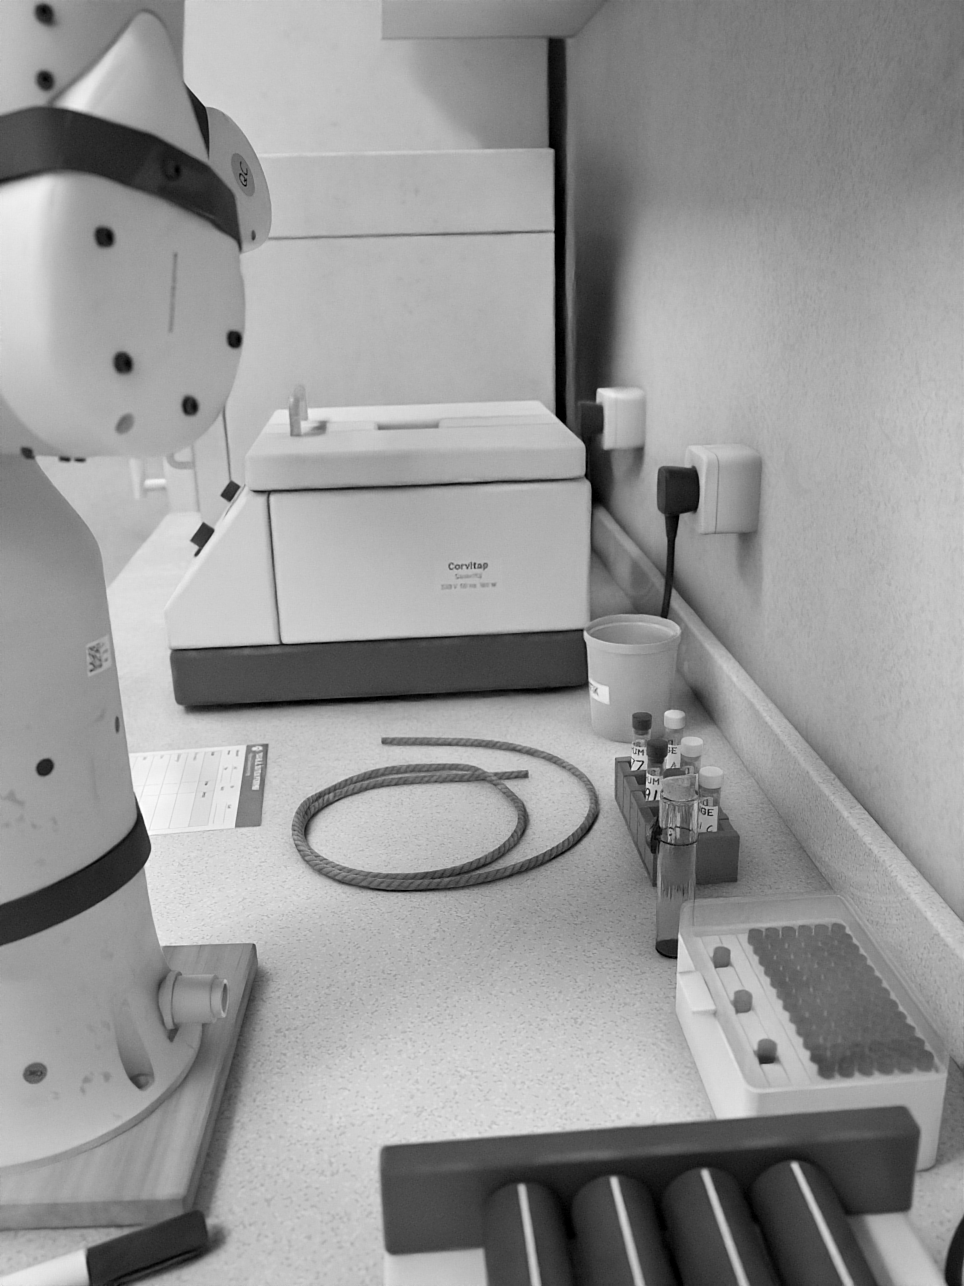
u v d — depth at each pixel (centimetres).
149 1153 50.5
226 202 43.3
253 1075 57.6
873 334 68.8
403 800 86.0
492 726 98.9
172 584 144.2
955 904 61.9
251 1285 45.9
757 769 86.7
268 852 79.0
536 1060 58.2
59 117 35.8
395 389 136.9
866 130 68.4
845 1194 42.3
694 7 103.4
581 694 105.4
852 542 73.5
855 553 73.1
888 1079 48.8
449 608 101.3
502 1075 57.2
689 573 114.9
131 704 105.8
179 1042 55.7
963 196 57.4
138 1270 46.1
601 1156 40.9
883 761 70.4
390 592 100.4
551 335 136.3
